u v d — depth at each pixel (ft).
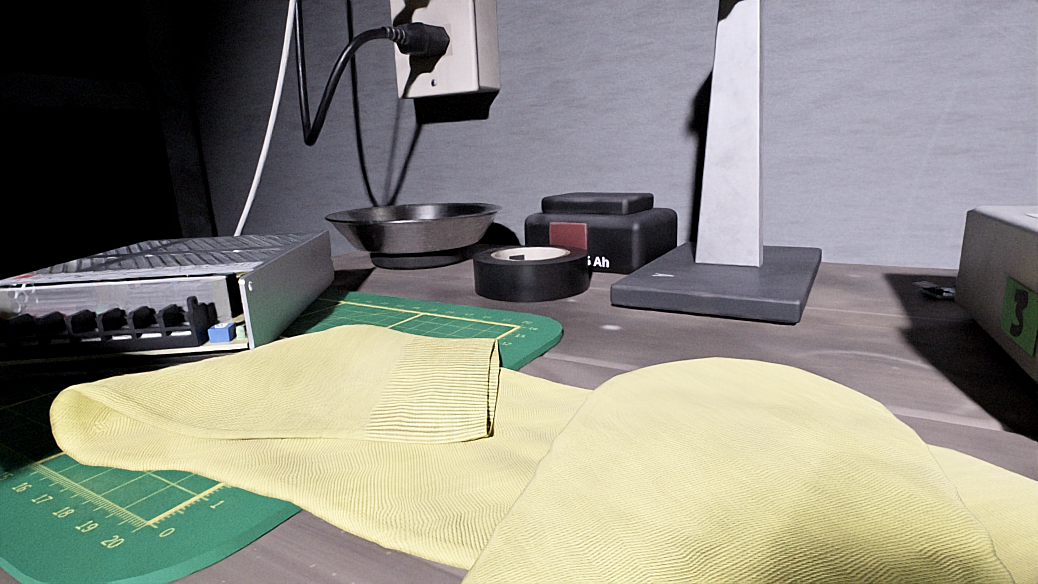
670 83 1.244
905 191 1.080
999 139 0.996
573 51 1.336
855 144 1.102
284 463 0.416
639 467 0.386
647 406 0.486
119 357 0.670
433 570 0.330
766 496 0.350
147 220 2.422
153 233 2.422
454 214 1.443
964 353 0.632
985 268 0.639
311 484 0.392
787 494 0.351
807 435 0.426
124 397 0.438
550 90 1.386
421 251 1.169
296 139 1.863
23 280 0.661
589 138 1.365
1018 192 1.000
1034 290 0.501
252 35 1.852
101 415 0.469
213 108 2.035
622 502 0.349
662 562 0.298
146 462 0.428
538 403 0.522
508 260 0.938
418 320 0.796
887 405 0.517
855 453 0.396
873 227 1.118
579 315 0.833
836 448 0.404
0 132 2.745
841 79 1.089
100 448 0.449
